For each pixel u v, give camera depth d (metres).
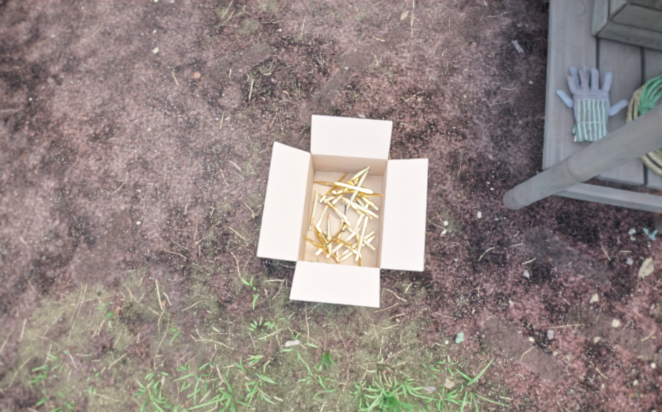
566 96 0.902
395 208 0.908
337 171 1.088
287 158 0.914
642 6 0.826
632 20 0.864
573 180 0.764
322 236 1.024
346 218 1.034
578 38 0.954
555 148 0.882
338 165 1.032
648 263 1.029
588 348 0.976
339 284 0.855
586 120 0.871
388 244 0.893
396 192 0.918
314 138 0.940
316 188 1.089
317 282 0.857
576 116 0.879
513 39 1.204
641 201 0.869
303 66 1.192
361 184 1.045
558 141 0.886
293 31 1.223
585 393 0.950
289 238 0.889
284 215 0.889
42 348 0.995
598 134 0.860
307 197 0.987
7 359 0.991
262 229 0.849
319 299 0.827
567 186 0.806
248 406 0.955
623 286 1.012
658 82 0.866
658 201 0.869
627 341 0.978
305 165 0.945
